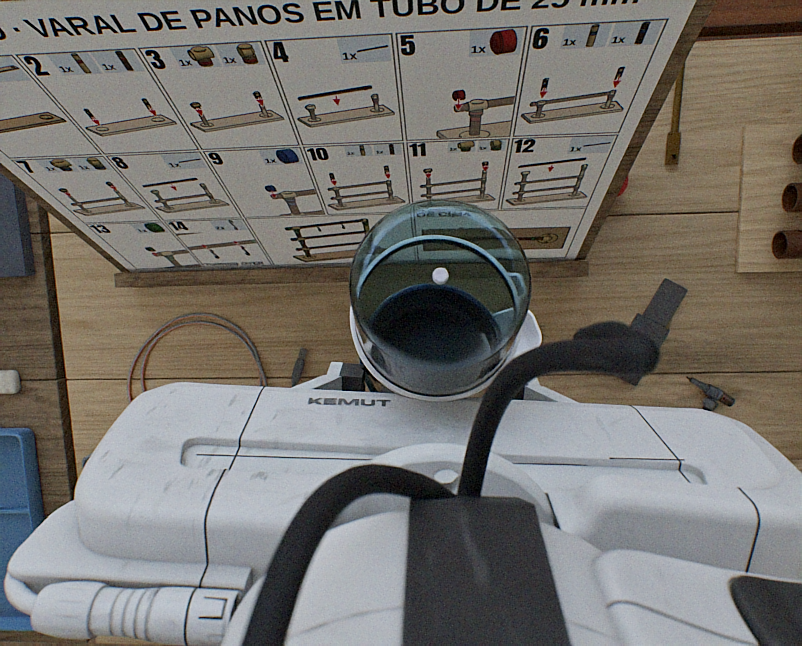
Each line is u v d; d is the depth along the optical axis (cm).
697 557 13.4
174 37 29.6
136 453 15.7
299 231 48.8
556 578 8.6
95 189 42.9
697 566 10.1
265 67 31.5
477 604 7.7
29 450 60.5
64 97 33.8
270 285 57.5
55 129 36.5
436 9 28.0
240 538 13.6
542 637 7.2
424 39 29.7
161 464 15.3
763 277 54.2
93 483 14.5
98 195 43.7
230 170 40.6
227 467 15.8
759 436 17.6
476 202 44.3
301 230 48.6
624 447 17.2
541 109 34.5
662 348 55.8
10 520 63.0
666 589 9.1
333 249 51.8
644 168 53.5
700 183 53.4
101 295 58.8
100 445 16.2
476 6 27.8
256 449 16.7
